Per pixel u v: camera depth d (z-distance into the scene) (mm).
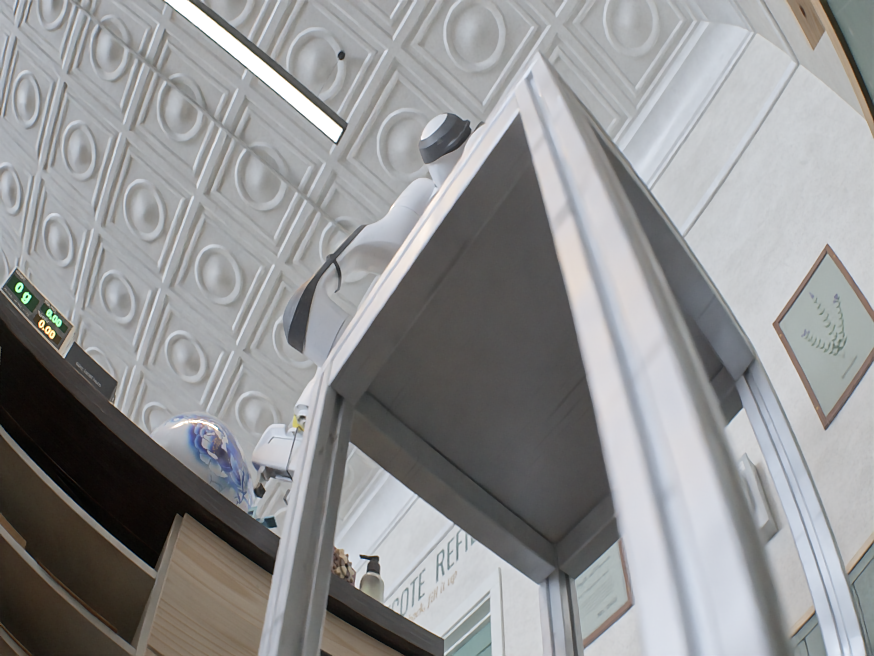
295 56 2914
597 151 400
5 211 3264
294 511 550
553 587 760
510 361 677
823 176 1811
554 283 633
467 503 720
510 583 2639
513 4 2773
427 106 3026
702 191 2545
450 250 579
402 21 2833
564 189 361
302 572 486
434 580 3257
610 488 759
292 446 1064
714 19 2679
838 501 1306
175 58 2898
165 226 3338
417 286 596
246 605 848
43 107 2965
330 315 1090
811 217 1819
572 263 311
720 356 621
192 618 767
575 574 777
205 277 3479
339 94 3004
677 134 2862
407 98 3010
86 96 2951
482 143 562
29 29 2715
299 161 3166
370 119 3056
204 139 3107
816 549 443
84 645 696
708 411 214
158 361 3767
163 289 3515
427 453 715
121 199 3258
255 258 3416
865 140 1616
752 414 592
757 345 1886
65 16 2722
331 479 575
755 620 130
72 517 743
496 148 534
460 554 3143
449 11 2805
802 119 2020
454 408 707
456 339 666
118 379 3852
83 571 803
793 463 509
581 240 315
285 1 2779
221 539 887
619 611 1945
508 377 686
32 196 3224
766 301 1919
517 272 629
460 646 2902
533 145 438
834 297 1587
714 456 177
